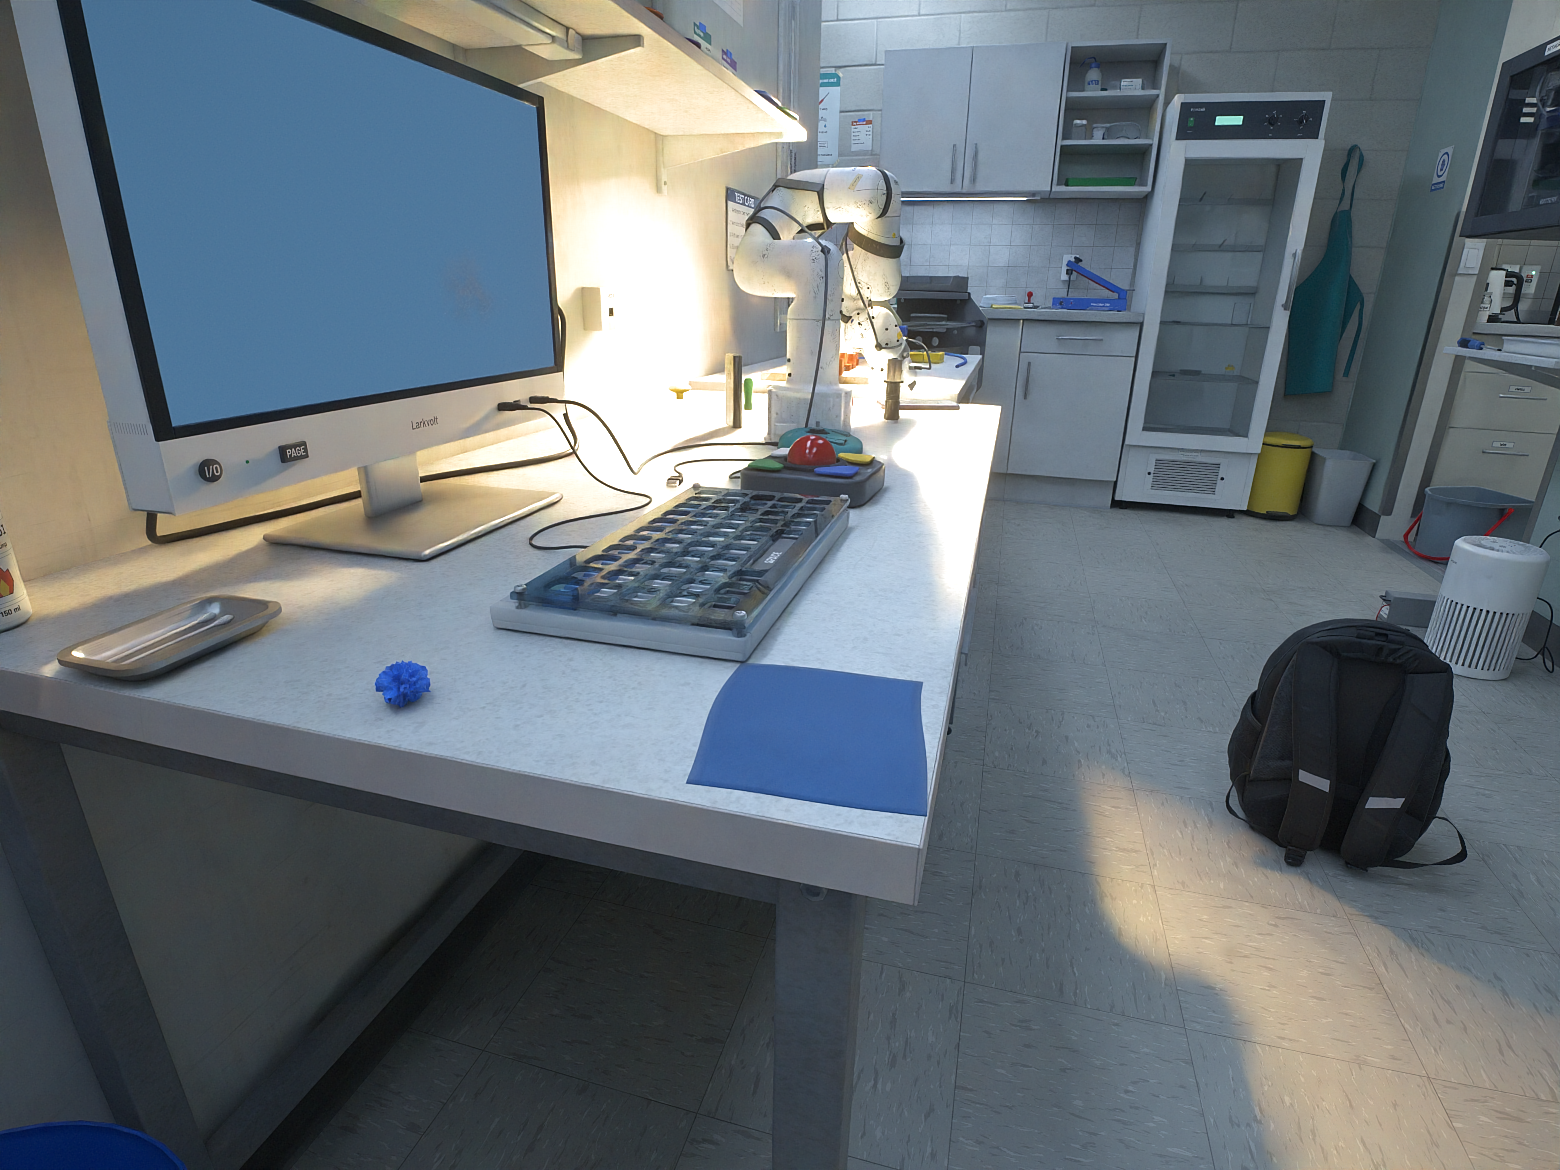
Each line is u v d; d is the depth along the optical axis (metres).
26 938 0.621
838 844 0.336
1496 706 2.013
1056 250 4.000
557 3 0.818
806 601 0.583
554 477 0.953
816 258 1.139
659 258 1.606
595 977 1.179
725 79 1.128
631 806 0.359
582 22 0.877
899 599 0.590
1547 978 1.184
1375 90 3.449
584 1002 1.137
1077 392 3.665
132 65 0.458
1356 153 3.543
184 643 0.491
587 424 1.330
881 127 3.751
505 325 0.839
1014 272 4.085
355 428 0.654
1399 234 3.516
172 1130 0.701
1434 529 3.141
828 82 4.032
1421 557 3.209
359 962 0.994
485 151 0.775
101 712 0.445
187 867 0.754
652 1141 0.948
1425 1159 0.928
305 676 0.458
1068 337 3.560
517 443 1.159
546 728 0.409
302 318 0.596
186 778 0.744
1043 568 3.000
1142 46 3.425
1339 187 3.602
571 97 1.237
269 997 0.863
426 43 0.931
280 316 0.577
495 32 0.912
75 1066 0.666
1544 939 1.260
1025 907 1.330
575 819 0.371
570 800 0.368
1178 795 1.636
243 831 0.811
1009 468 3.859
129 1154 0.527
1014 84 3.549
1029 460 3.822
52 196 0.584
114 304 0.472
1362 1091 1.013
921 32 3.850
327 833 0.922
